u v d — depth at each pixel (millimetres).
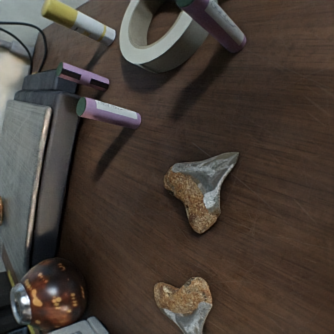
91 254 292
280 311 137
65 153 317
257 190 157
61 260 281
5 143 439
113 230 263
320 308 122
